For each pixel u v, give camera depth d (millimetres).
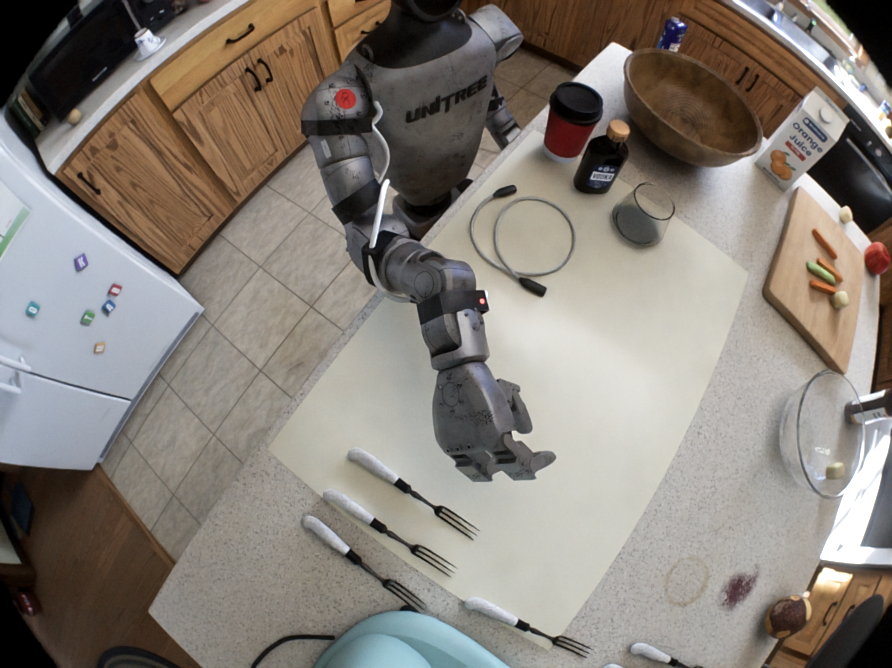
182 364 1435
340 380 508
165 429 1360
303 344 1466
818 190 638
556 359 519
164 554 1215
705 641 406
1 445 686
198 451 1342
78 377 970
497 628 424
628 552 450
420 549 451
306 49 1237
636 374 514
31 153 666
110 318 1005
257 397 1407
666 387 510
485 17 430
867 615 412
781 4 967
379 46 391
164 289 1172
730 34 1105
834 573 993
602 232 575
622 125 465
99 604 1111
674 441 489
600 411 500
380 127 453
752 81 1222
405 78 405
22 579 932
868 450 1145
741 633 405
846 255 566
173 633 398
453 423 365
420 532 457
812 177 1357
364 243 440
